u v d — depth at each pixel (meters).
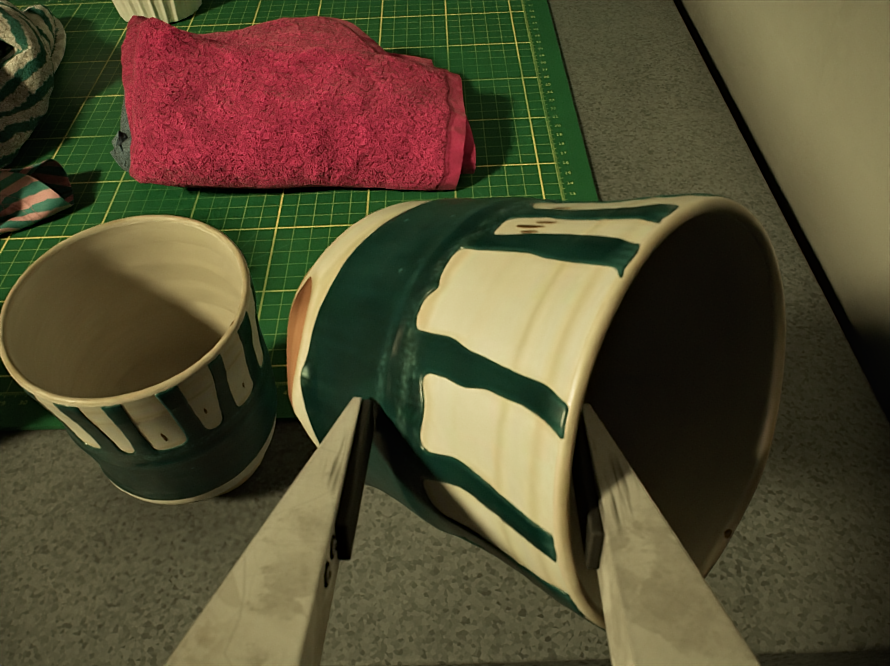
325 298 0.159
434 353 0.133
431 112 0.425
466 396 0.127
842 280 0.392
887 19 0.344
